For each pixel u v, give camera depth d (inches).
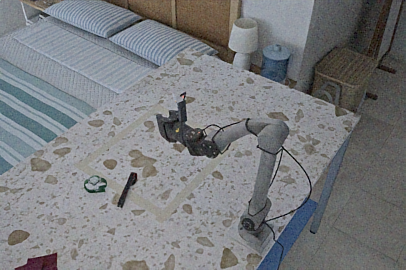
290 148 69.32
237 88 81.67
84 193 61.66
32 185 62.67
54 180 63.46
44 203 60.20
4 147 86.88
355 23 131.29
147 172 64.93
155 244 55.39
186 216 58.82
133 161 66.64
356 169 115.33
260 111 76.46
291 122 74.27
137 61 112.28
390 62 156.27
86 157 67.16
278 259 84.08
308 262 93.88
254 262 53.60
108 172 64.82
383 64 155.18
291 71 107.61
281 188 62.87
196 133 51.21
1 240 55.54
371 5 138.35
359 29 138.90
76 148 68.67
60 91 101.40
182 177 64.25
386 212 104.52
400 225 101.66
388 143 123.30
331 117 75.45
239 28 100.95
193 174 64.74
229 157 67.59
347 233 99.74
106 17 120.50
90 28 119.89
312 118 75.17
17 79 105.02
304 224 90.47
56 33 121.80
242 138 70.99
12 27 154.92
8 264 52.95
